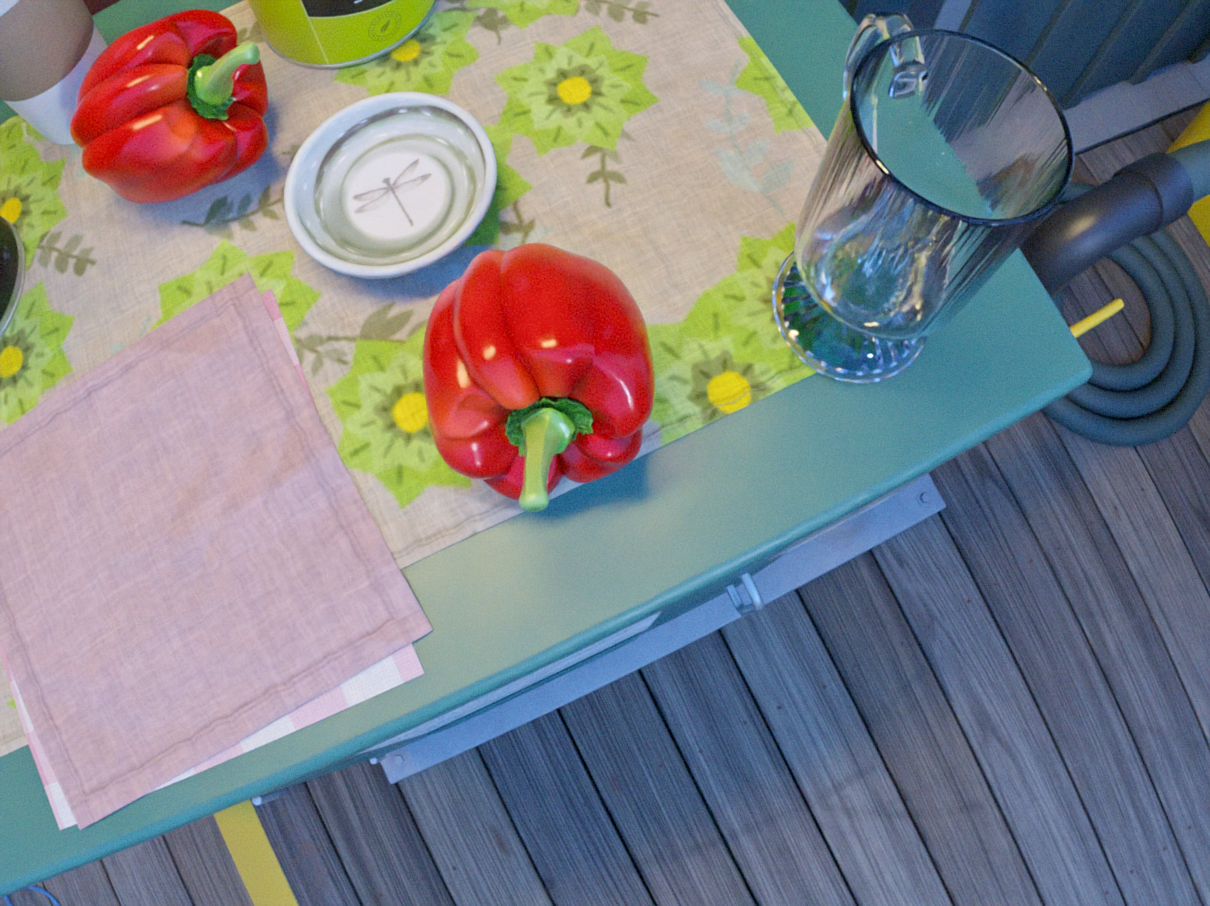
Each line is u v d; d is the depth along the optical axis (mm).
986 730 1310
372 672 325
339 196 369
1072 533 1395
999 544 1391
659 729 1315
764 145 387
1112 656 1338
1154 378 1473
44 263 372
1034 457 1430
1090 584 1371
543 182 381
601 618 333
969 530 1398
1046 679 1331
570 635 331
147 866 1241
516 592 335
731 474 348
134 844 311
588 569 338
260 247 373
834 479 347
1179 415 1403
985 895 1237
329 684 323
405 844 1264
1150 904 1220
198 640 325
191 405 351
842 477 348
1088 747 1299
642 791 1289
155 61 313
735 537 341
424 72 398
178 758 314
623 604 334
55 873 303
